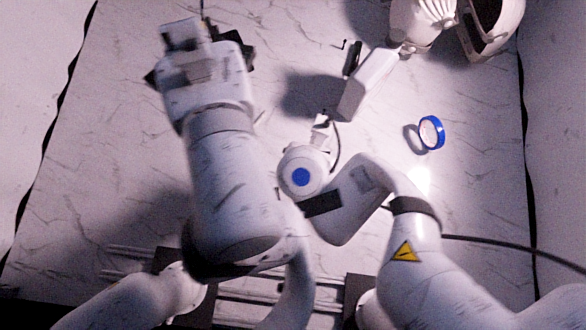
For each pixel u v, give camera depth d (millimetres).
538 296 1517
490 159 863
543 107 843
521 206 829
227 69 327
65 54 922
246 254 262
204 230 243
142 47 963
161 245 806
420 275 267
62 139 884
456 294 245
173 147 877
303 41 966
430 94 917
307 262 325
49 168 862
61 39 891
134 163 865
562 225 739
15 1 746
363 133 885
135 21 988
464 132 885
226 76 323
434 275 264
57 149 877
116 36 974
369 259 795
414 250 290
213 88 315
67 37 908
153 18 991
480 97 913
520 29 962
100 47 963
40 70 839
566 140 741
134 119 900
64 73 922
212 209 241
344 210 394
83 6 972
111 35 975
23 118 811
